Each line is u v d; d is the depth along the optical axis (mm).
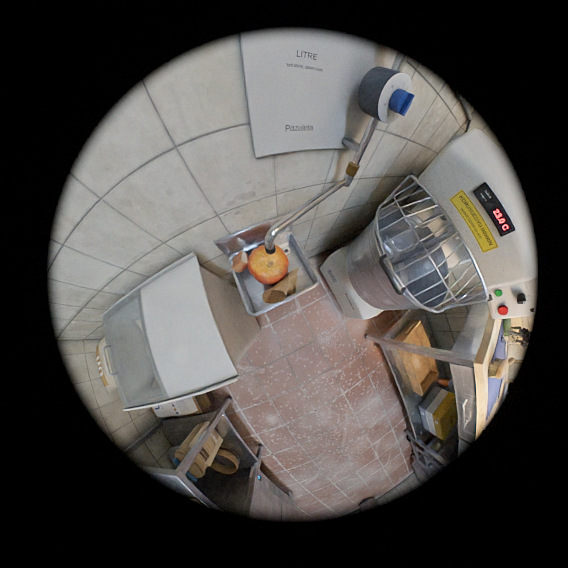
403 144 290
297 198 409
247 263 490
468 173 128
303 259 571
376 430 692
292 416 751
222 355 293
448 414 362
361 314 701
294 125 178
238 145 184
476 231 169
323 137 221
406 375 695
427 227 445
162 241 275
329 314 1033
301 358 912
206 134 138
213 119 121
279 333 962
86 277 146
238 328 483
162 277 341
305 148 237
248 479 330
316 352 932
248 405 757
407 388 659
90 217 91
